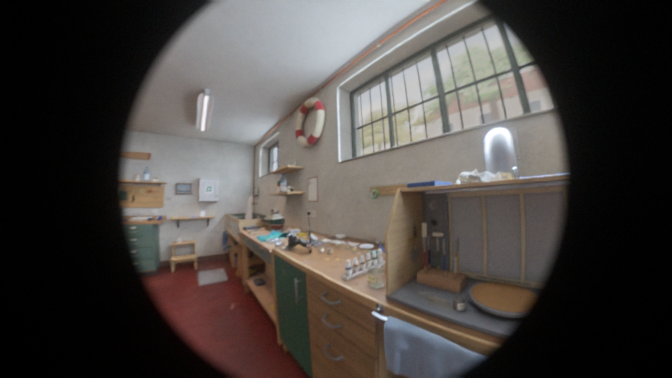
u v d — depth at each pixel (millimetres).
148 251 2191
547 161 622
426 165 1055
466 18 933
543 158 634
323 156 1867
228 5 920
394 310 487
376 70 1505
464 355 296
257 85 1829
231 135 3215
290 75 1718
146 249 2176
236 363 1000
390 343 421
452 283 530
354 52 1453
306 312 887
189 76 1518
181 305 1603
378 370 545
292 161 2416
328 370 731
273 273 1290
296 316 974
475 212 611
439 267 682
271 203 2981
